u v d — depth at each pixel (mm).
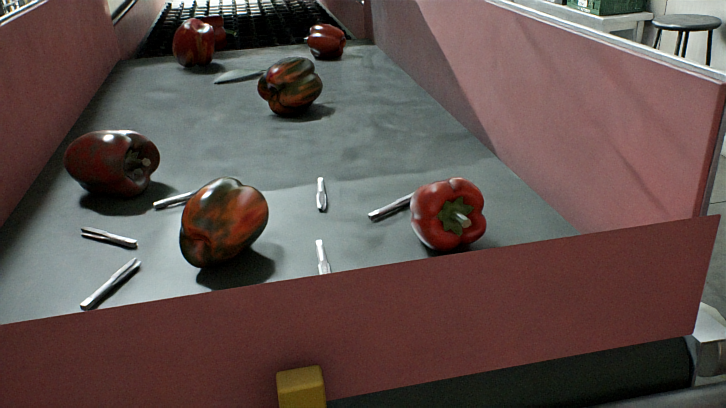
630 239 431
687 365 499
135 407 407
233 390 418
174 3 2753
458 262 410
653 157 506
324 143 918
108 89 1260
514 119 764
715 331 498
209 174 833
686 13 3413
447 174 793
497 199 721
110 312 373
